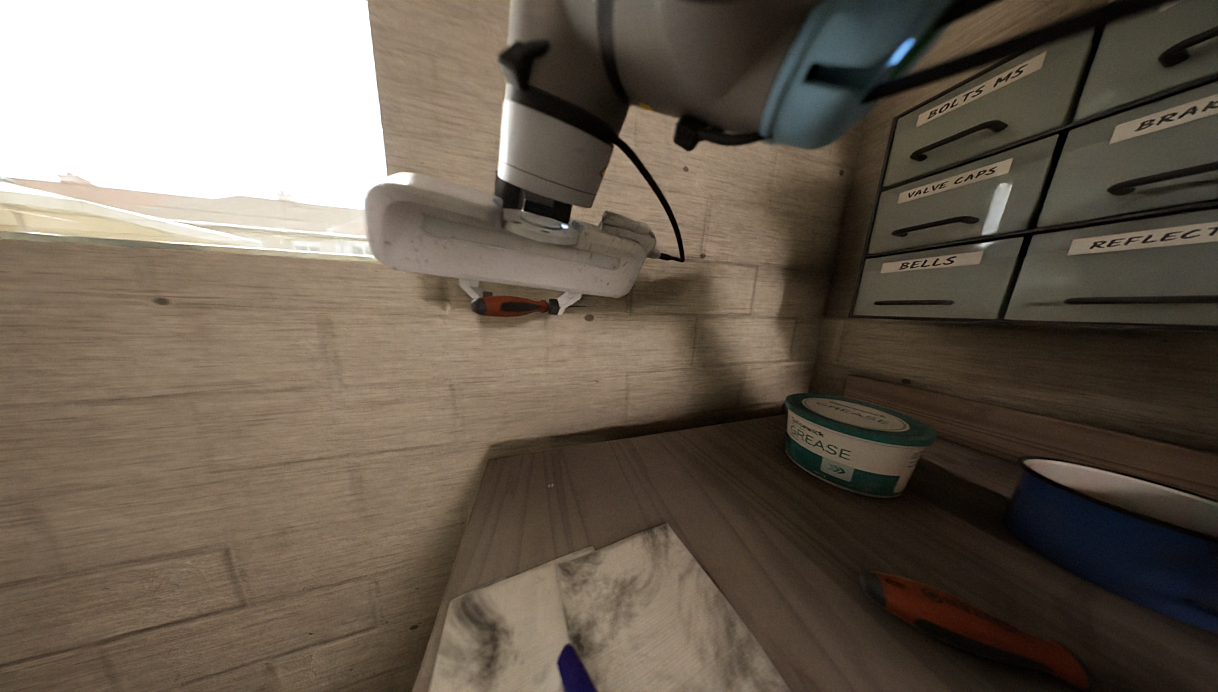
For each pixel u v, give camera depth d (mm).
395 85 246
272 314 251
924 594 135
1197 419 216
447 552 356
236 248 321
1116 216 181
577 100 106
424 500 332
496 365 326
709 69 73
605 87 105
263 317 250
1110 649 128
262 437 268
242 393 256
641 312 374
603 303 354
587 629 130
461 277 179
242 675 307
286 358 261
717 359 436
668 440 321
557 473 253
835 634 131
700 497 225
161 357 234
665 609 140
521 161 125
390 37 238
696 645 125
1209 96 154
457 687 109
